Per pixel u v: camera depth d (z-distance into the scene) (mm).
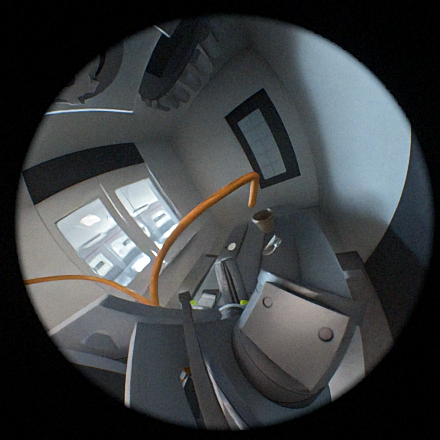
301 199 760
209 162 952
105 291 293
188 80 154
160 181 845
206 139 780
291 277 196
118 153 471
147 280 587
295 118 381
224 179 1022
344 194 296
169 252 831
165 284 683
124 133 417
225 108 515
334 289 106
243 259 355
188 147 911
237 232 562
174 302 565
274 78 227
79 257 223
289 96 287
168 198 911
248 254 364
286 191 794
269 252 313
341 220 367
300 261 215
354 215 247
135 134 514
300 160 567
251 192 56
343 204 323
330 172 363
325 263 161
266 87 298
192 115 631
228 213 1336
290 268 218
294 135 469
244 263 334
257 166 789
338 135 178
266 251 320
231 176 962
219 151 825
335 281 115
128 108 103
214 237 1394
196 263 929
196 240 1116
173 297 618
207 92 436
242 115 528
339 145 203
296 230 317
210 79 339
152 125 555
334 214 442
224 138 717
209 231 1334
